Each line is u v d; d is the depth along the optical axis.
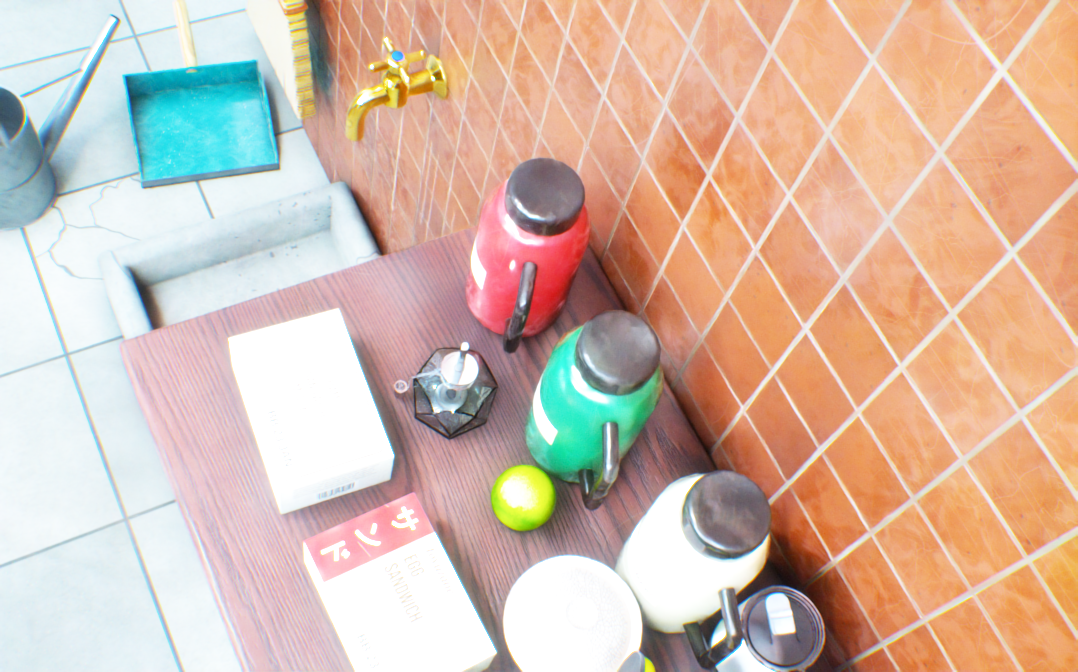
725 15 0.863
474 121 1.386
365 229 1.952
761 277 0.936
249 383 1.007
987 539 0.790
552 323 1.140
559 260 1.022
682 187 1.001
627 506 1.077
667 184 1.023
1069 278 0.651
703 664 0.958
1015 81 0.639
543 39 1.148
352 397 1.019
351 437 1.001
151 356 1.061
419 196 1.675
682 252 1.039
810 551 1.010
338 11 1.735
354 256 1.950
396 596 0.944
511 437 1.089
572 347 0.963
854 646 0.995
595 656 0.942
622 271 1.161
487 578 1.021
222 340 1.081
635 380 0.930
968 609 0.834
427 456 1.065
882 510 0.891
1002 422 0.739
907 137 0.731
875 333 0.827
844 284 0.841
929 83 0.699
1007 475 0.751
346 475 0.995
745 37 0.849
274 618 0.972
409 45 1.503
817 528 0.986
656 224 1.065
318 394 1.014
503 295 1.071
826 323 0.877
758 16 0.827
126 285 1.822
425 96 1.512
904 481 0.853
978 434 0.763
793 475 0.993
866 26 0.731
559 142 1.193
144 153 2.087
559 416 0.982
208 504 1.007
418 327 1.125
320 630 0.974
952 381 0.769
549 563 0.985
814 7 0.770
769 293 0.934
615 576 0.989
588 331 0.941
